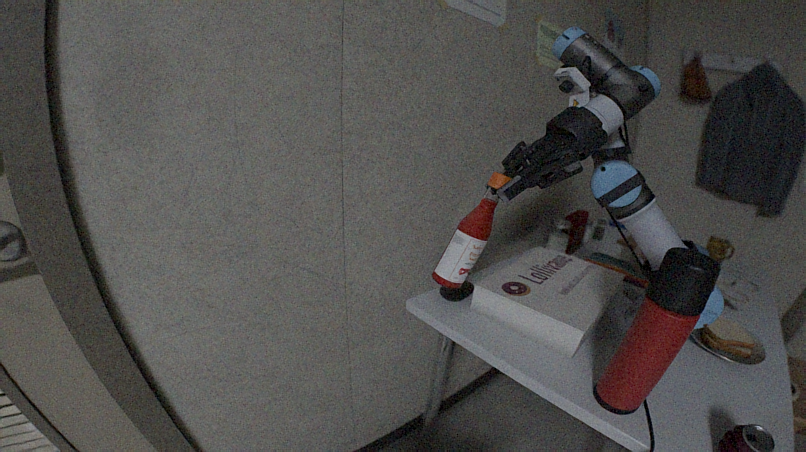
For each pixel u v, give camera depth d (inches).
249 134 15.85
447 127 23.85
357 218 22.18
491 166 28.90
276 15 13.80
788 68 26.87
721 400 13.06
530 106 29.37
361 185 21.34
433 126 23.00
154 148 13.25
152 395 16.84
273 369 22.74
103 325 13.88
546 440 38.45
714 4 32.70
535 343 20.54
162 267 15.54
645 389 12.73
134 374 15.74
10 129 8.40
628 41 41.12
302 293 21.83
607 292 22.08
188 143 14.16
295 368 24.02
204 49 12.66
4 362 12.51
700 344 18.43
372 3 16.33
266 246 18.96
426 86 21.21
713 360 16.53
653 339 11.92
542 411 43.78
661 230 15.02
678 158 50.66
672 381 15.52
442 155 24.66
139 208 13.82
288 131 17.05
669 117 49.57
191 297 17.14
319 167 19.07
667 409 13.54
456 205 27.91
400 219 24.59
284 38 14.63
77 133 10.74
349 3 15.58
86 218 12.30
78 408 16.49
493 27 22.57
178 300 16.70
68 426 16.15
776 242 37.35
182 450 19.52
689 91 41.90
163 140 13.37
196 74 12.99
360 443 34.84
